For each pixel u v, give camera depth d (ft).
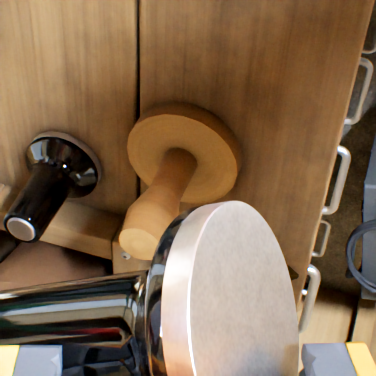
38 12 1.581
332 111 1.523
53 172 1.770
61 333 0.581
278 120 1.581
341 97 1.493
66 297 0.598
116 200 1.915
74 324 0.577
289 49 1.455
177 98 1.624
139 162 1.728
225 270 0.533
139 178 1.857
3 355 0.558
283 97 1.536
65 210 1.946
